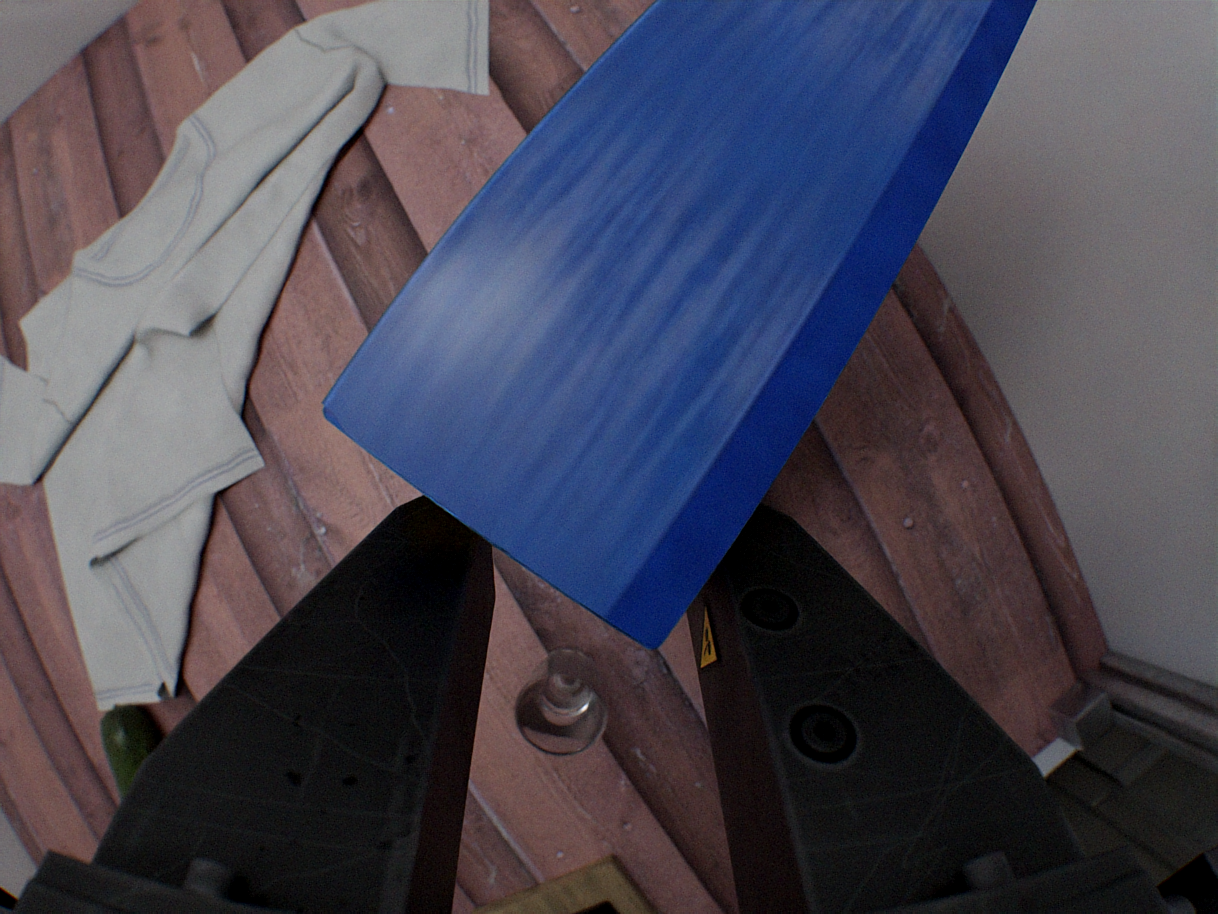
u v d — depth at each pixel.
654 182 0.080
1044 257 0.293
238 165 0.401
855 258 0.081
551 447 0.077
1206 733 0.250
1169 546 0.285
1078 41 0.193
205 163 0.413
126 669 0.399
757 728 0.065
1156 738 0.304
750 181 0.081
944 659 0.391
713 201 0.080
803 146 0.082
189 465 0.399
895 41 0.084
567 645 0.397
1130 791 1.000
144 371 0.402
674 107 0.081
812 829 0.051
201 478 0.392
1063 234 0.270
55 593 0.406
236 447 0.400
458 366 0.077
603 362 0.078
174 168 0.421
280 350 0.411
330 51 0.415
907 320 0.404
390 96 0.420
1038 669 0.389
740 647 0.075
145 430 0.403
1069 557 0.393
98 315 0.410
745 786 0.066
